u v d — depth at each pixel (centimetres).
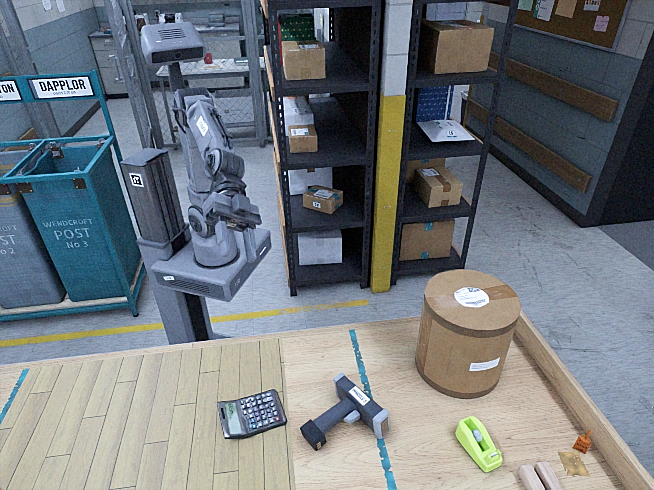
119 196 262.1
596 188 312.1
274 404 107.1
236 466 95.5
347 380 104.8
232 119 486.8
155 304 270.3
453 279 109.8
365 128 239.7
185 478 93.5
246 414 104.6
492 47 431.1
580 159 325.6
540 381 112.3
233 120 487.8
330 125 272.7
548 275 284.7
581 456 95.6
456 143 242.4
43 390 113.6
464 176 411.1
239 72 441.4
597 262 295.1
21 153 247.2
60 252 236.7
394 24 189.2
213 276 144.0
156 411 107.5
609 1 283.9
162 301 166.3
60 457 98.2
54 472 95.3
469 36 210.6
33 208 220.3
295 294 273.1
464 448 97.6
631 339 237.0
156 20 665.6
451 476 92.6
